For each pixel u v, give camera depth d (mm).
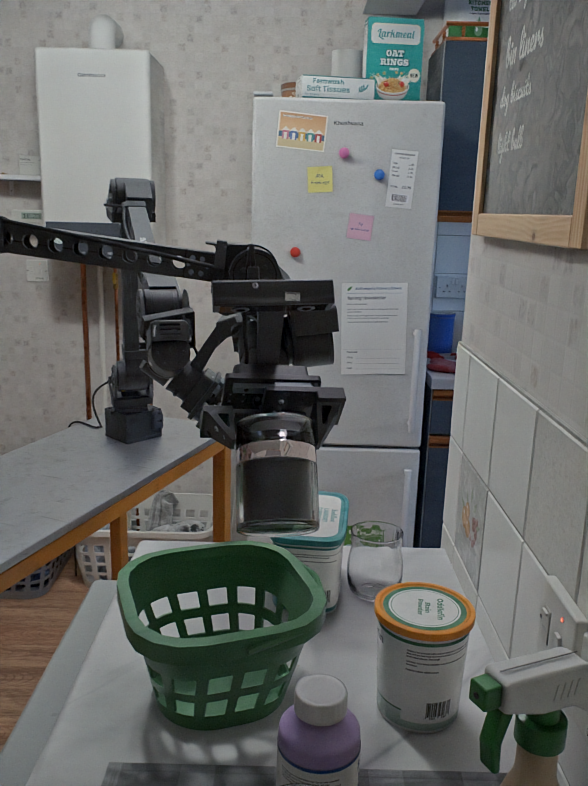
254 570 939
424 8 2740
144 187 1394
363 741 779
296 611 863
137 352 1569
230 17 2751
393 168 2230
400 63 2434
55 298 3014
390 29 2405
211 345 1106
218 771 731
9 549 1114
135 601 866
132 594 862
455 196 2596
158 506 3060
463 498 1109
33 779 716
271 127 2204
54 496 1321
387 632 784
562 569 706
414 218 2267
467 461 1094
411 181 2239
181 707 820
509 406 890
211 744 769
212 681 866
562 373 738
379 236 2281
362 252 2293
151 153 2598
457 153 2561
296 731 584
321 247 2290
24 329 3047
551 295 776
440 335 2852
